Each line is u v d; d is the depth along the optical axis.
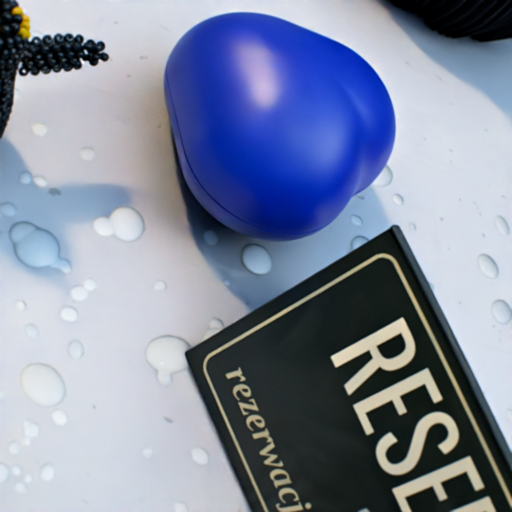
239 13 0.197
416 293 0.152
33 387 0.163
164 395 0.178
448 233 0.252
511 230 0.269
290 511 0.167
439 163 0.267
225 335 0.177
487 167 0.280
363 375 0.158
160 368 0.180
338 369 0.161
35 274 0.177
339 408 0.161
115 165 0.202
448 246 0.249
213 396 0.179
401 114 0.270
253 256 0.208
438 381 0.149
